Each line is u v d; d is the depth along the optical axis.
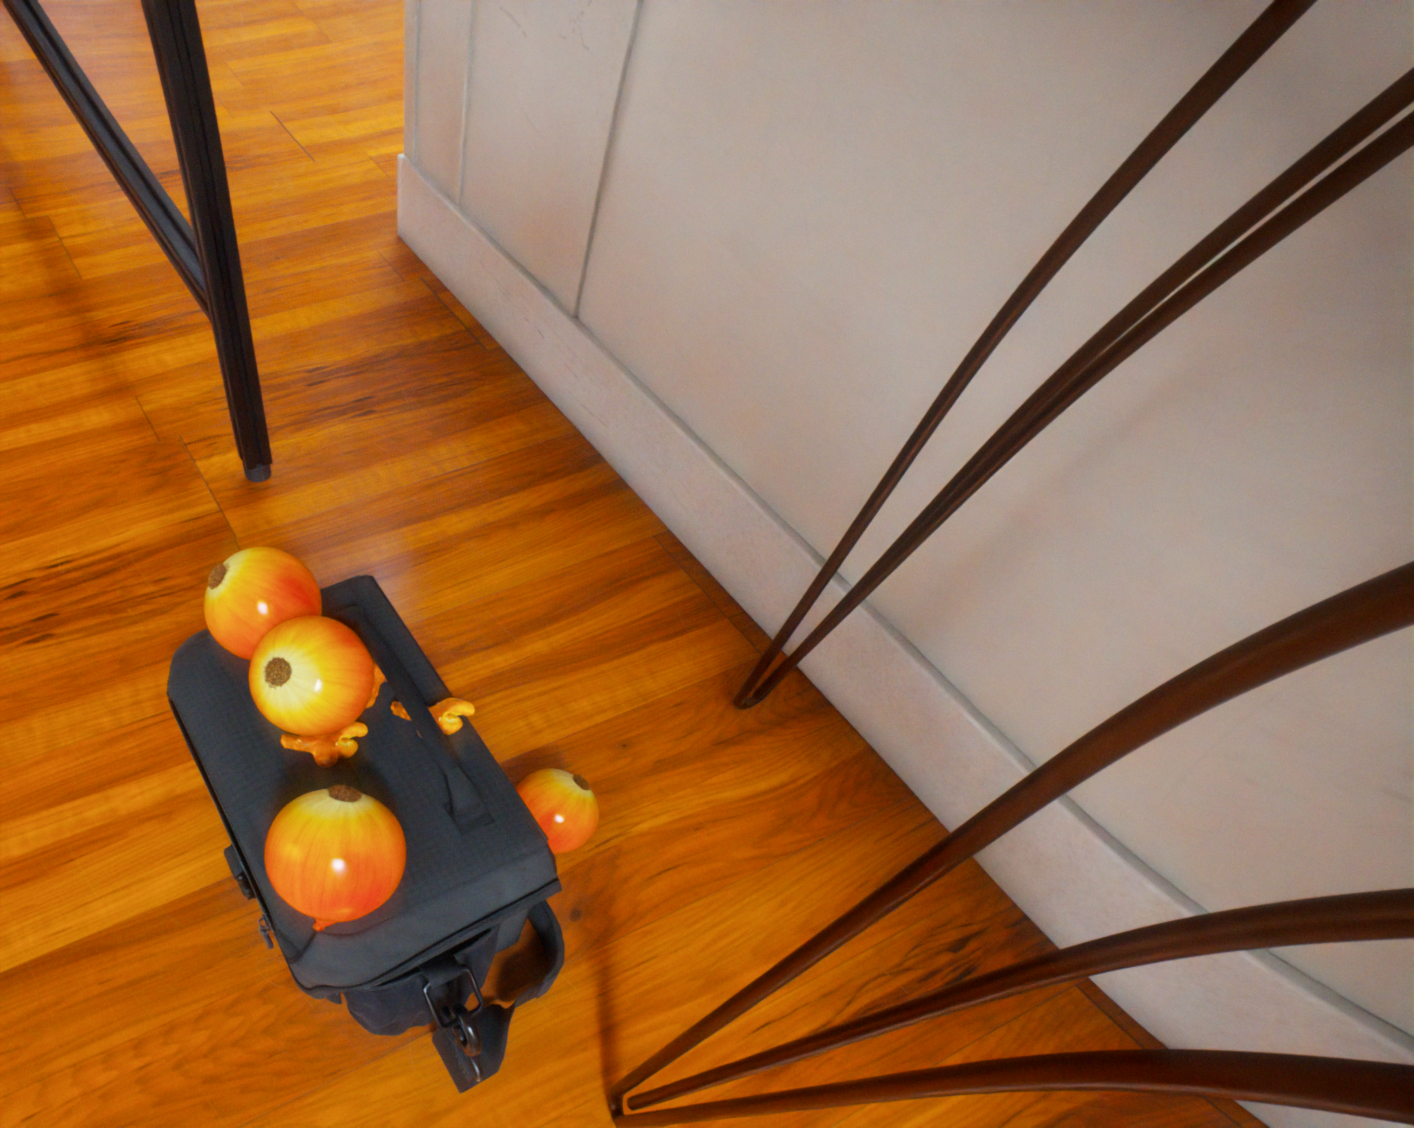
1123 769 0.610
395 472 0.992
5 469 0.980
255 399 0.887
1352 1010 0.579
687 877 0.729
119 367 1.084
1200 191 0.491
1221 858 0.587
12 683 0.822
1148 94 0.500
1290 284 0.477
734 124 0.691
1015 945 0.704
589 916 0.709
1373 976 0.569
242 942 0.691
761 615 0.868
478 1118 0.625
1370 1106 0.192
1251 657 0.203
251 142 1.409
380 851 0.429
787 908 0.717
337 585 0.619
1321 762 0.531
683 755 0.795
